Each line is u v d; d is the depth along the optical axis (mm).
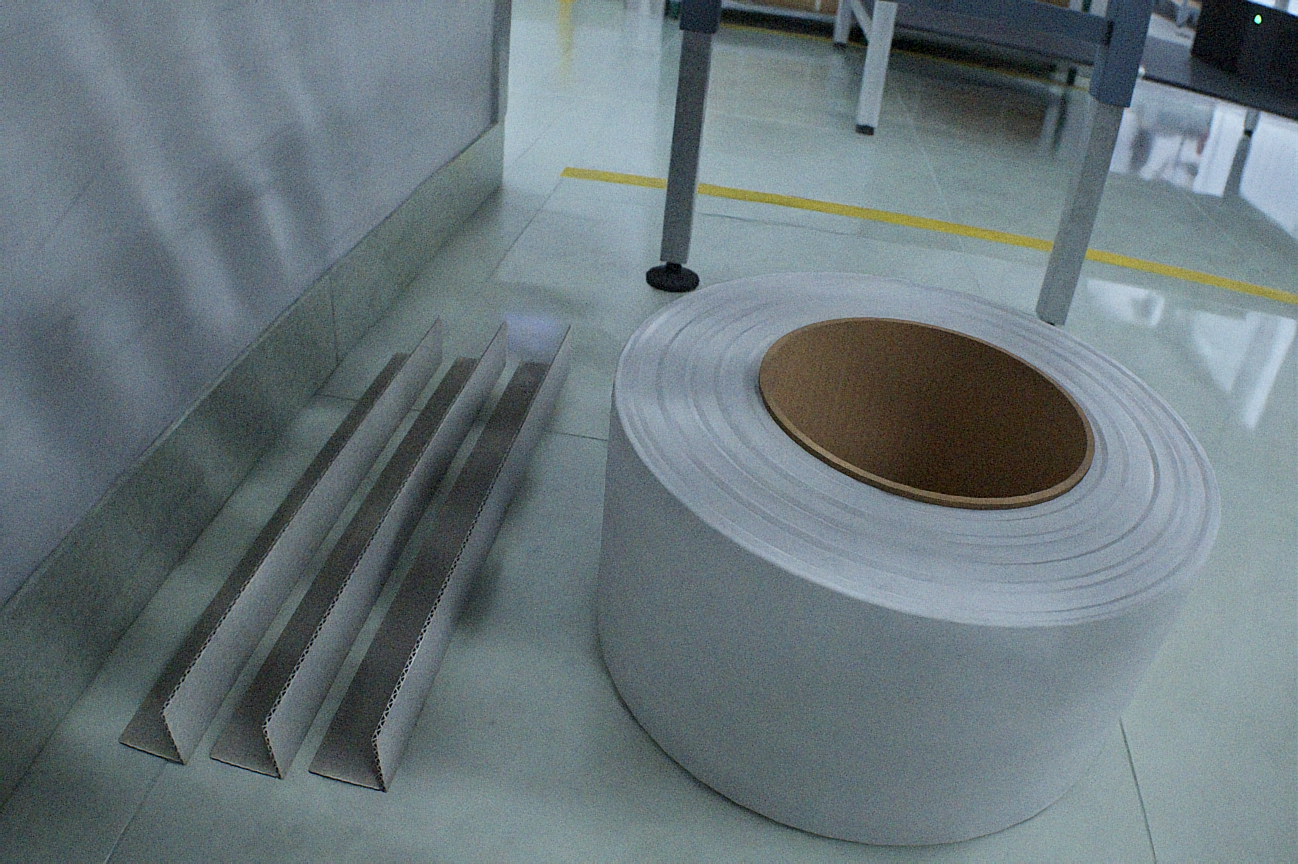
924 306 684
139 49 503
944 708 432
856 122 1897
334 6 750
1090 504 486
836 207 1411
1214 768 552
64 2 423
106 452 545
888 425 688
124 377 555
